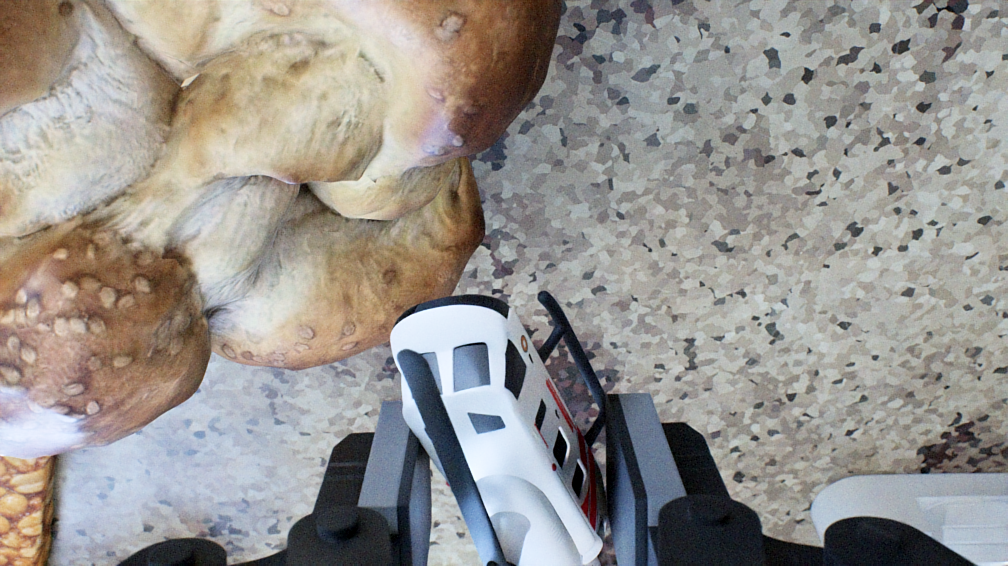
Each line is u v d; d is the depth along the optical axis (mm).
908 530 128
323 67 166
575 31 216
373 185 183
